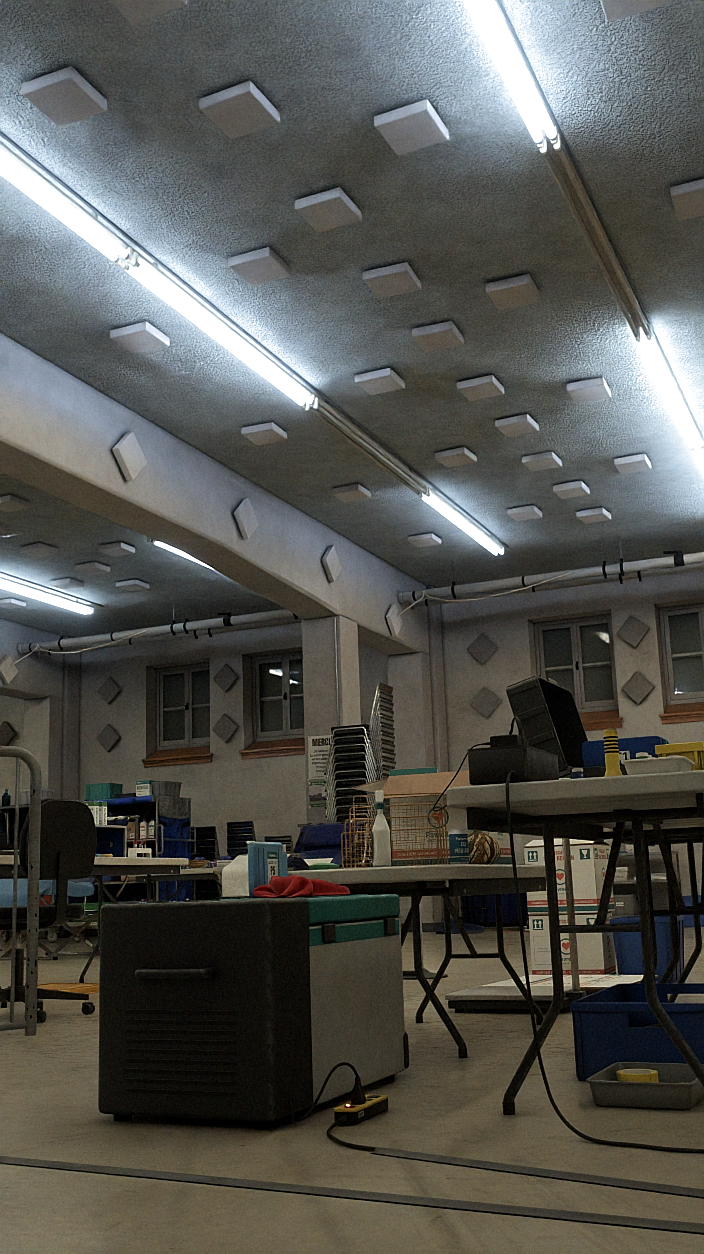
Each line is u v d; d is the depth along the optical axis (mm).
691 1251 1716
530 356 8628
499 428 9772
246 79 5583
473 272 7416
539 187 6533
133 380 8798
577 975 5028
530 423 9691
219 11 5146
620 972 6174
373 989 3245
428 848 4152
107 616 16168
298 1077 2802
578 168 6352
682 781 2594
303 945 2902
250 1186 2180
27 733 16853
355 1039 3106
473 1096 3031
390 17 5217
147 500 9410
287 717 16214
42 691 16682
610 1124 2626
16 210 6578
